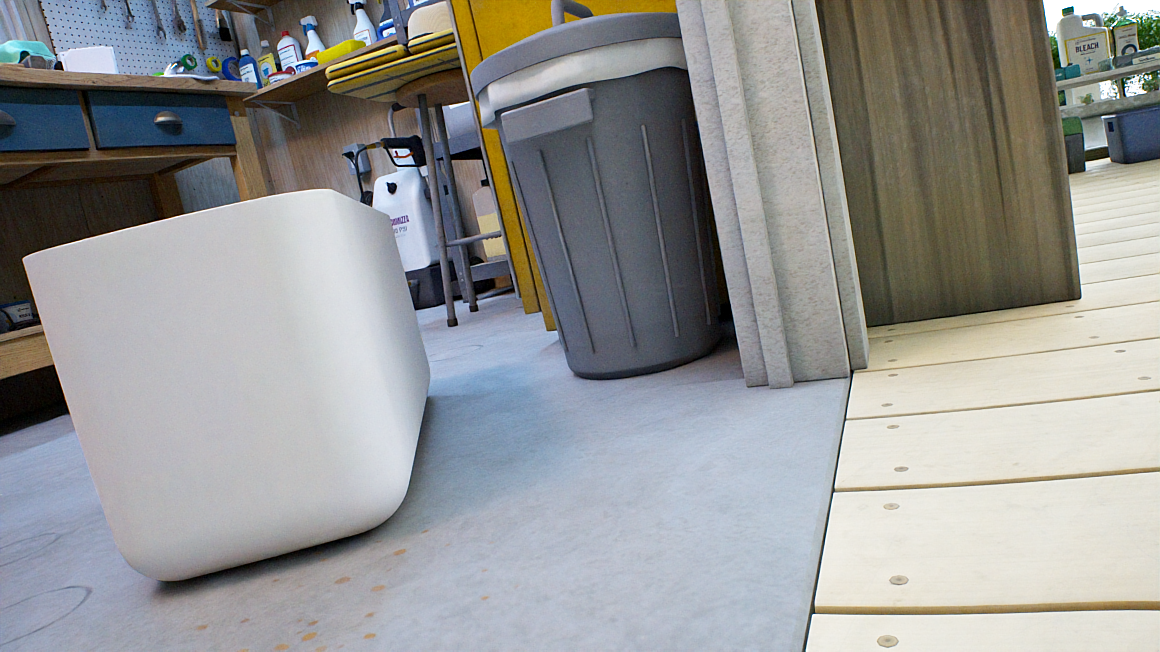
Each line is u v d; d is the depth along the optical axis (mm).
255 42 3128
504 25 1116
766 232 683
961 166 793
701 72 679
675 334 872
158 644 451
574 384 920
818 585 363
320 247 516
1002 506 396
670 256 857
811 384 698
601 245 844
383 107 2954
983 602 318
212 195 2970
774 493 479
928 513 408
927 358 698
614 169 822
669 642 344
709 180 699
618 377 896
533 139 841
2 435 1741
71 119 1904
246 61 2929
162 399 497
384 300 692
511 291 2615
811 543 405
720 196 699
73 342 483
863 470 484
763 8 645
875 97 810
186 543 512
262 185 2525
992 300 812
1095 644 272
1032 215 777
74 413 498
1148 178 1717
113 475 499
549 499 555
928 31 774
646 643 348
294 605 471
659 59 803
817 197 665
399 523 577
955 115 783
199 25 2909
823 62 701
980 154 783
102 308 483
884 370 699
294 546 540
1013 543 357
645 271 850
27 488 1027
